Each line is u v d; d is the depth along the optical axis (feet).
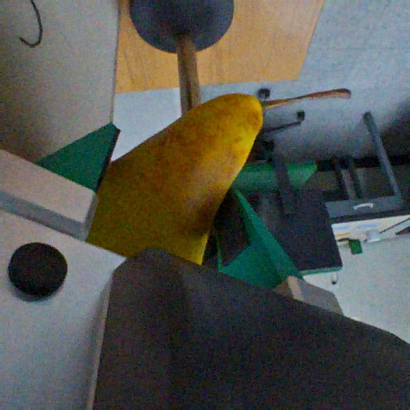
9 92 0.370
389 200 5.215
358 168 7.997
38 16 0.449
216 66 1.310
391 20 3.891
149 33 1.075
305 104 5.652
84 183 0.196
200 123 0.328
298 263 4.093
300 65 1.342
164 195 0.315
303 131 6.582
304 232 4.319
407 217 5.209
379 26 3.978
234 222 0.349
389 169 5.530
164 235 0.311
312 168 4.979
